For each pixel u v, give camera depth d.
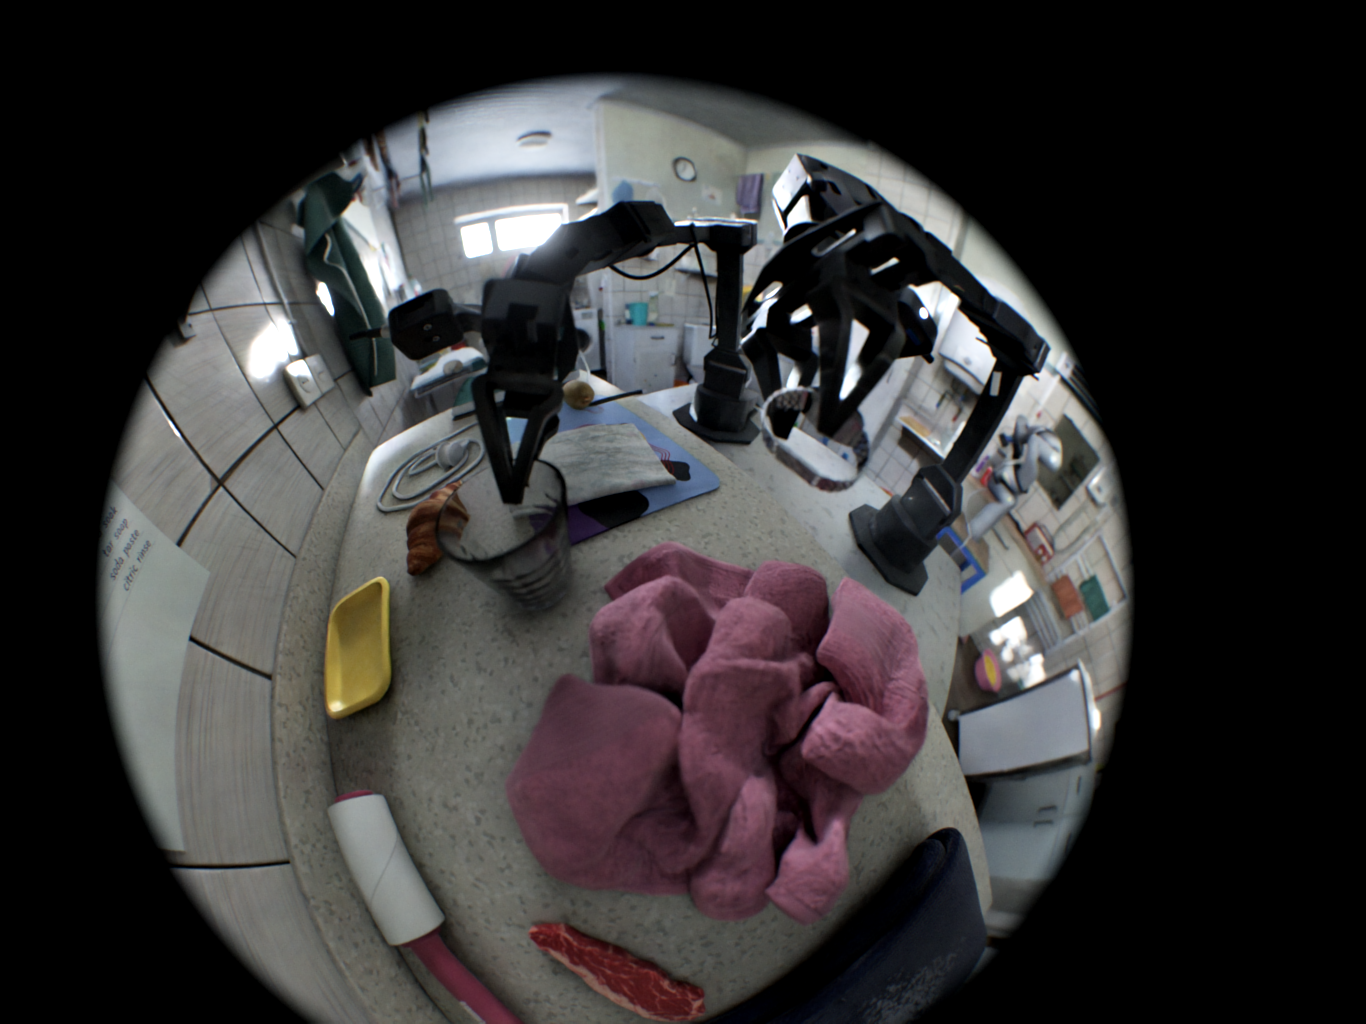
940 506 0.224
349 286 0.167
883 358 0.057
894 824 0.100
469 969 0.065
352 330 0.263
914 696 0.087
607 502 0.260
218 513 0.072
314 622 0.183
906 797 0.108
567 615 0.204
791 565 0.174
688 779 0.104
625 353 1.611
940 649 0.254
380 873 0.076
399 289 0.731
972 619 0.793
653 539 0.237
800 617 0.161
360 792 0.109
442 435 0.386
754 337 0.107
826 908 0.052
